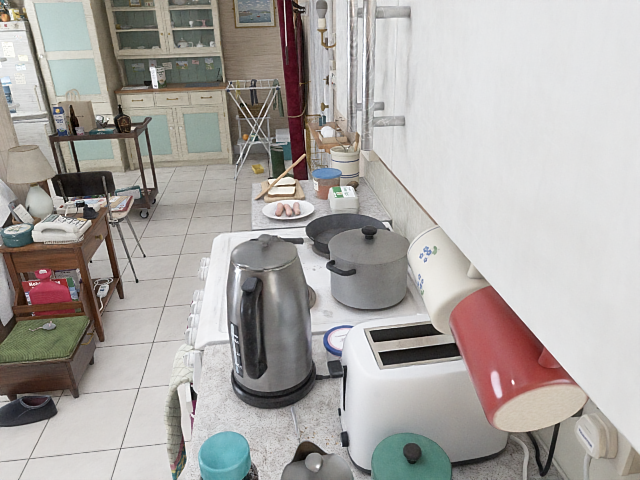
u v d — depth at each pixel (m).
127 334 2.697
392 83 0.505
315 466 0.618
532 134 0.250
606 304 0.203
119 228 3.114
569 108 0.218
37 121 5.154
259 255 0.829
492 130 0.293
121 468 1.897
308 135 3.455
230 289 0.844
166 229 4.011
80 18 4.804
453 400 0.715
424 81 0.407
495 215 0.297
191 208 4.434
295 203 1.789
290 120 4.022
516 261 0.276
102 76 5.039
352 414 0.744
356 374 0.719
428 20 0.387
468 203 0.336
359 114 0.686
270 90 5.369
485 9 0.291
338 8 0.794
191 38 5.487
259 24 5.538
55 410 2.154
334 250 1.173
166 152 5.557
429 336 0.777
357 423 0.735
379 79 0.558
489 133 0.297
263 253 0.835
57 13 4.763
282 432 0.851
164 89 5.246
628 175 0.186
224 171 5.454
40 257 2.398
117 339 2.657
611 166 0.195
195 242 3.768
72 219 2.524
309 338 0.906
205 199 4.641
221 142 5.580
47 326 2.247
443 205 0.384
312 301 1.225
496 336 0.376
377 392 0.697
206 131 5.513
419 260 0.515
